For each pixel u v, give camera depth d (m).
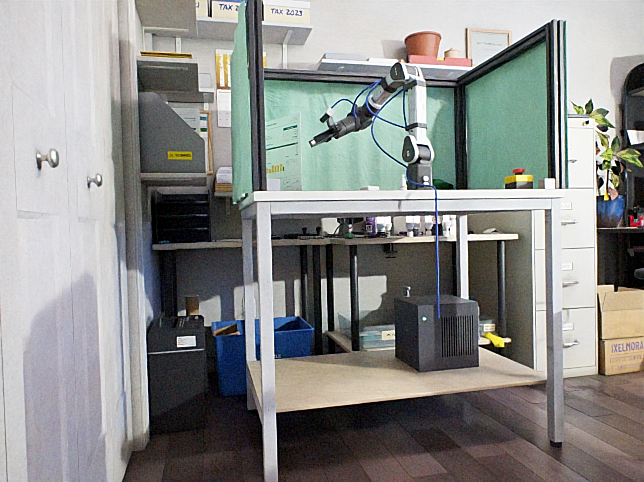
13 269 0.733
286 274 2.870
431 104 2.358
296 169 1.693
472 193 1.626
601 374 2.555
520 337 2.570
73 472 1.014
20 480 0.735
